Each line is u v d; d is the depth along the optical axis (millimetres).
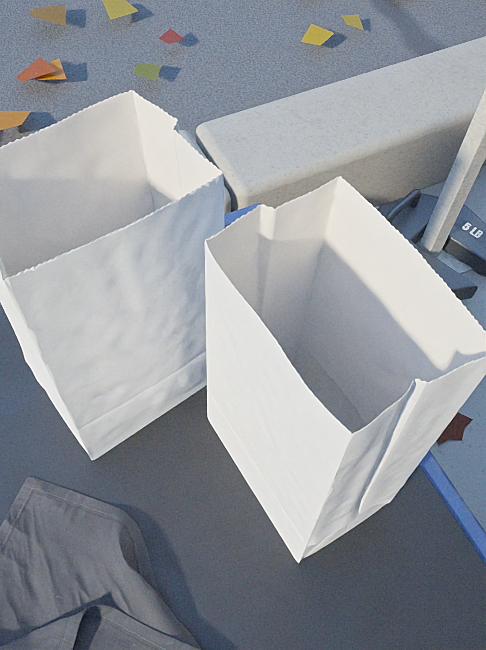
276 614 488
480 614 492
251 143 828
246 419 445
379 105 877
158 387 522
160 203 492
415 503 538
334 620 487
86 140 417
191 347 511
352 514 453
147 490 537
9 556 503
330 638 480
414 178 940
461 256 883
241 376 402
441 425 384
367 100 882
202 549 512
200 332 502
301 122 853
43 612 482
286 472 412
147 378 500
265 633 480
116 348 435
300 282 456
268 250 393
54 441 558
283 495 450
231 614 487
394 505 536
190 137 833
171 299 435
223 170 809
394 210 851
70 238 471
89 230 480
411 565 510
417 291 358
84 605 486
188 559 507
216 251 360
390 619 488
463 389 339
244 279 412
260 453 455
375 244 377
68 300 366
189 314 468
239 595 494
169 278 414
